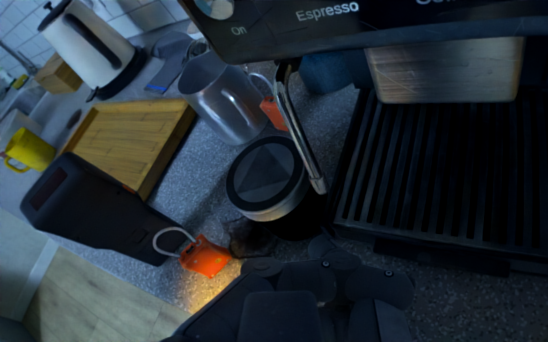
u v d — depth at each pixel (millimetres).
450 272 251
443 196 267
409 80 154
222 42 137
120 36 729
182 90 409
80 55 666
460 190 263
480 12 87
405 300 111
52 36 625
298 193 258
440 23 96
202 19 128
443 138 267
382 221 279
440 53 134
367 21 104
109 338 1520
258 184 272
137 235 343
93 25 660
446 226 230
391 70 153
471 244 216
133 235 338
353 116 323
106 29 690
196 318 91
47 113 953
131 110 641
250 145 302
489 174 258
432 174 281
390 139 320
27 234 1978
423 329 238
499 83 135
